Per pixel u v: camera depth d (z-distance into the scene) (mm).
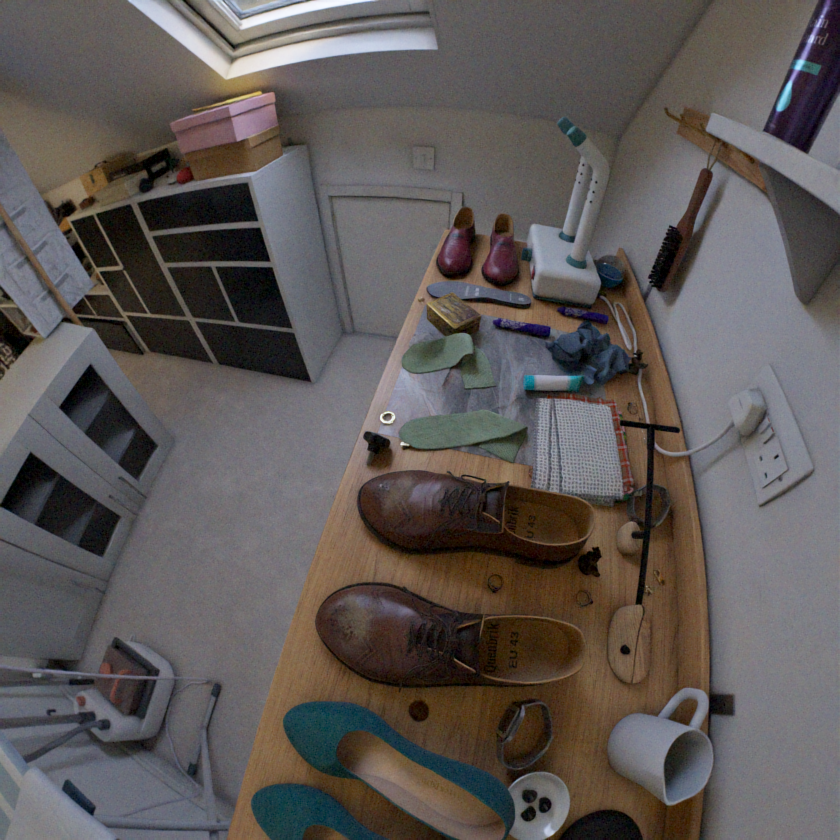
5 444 595
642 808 220
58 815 149
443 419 525
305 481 1400
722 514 346
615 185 910
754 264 320
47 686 667
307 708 286
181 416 1591
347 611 332
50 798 157
